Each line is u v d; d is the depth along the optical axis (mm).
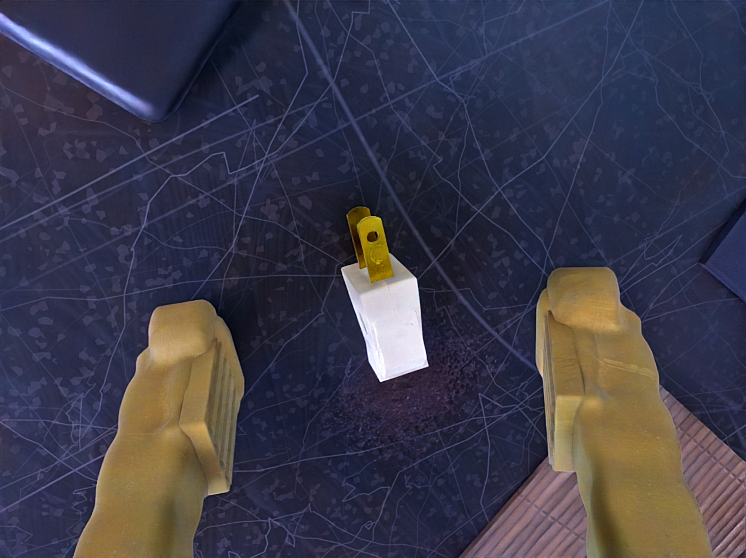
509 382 208
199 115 162
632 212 201
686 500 103
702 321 221
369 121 173
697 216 208
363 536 212
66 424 177
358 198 179
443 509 216
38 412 174
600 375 130
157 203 166
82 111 156
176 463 124
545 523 226
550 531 228
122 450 128
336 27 164
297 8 161
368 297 160
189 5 126
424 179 182
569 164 191
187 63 130
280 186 172
